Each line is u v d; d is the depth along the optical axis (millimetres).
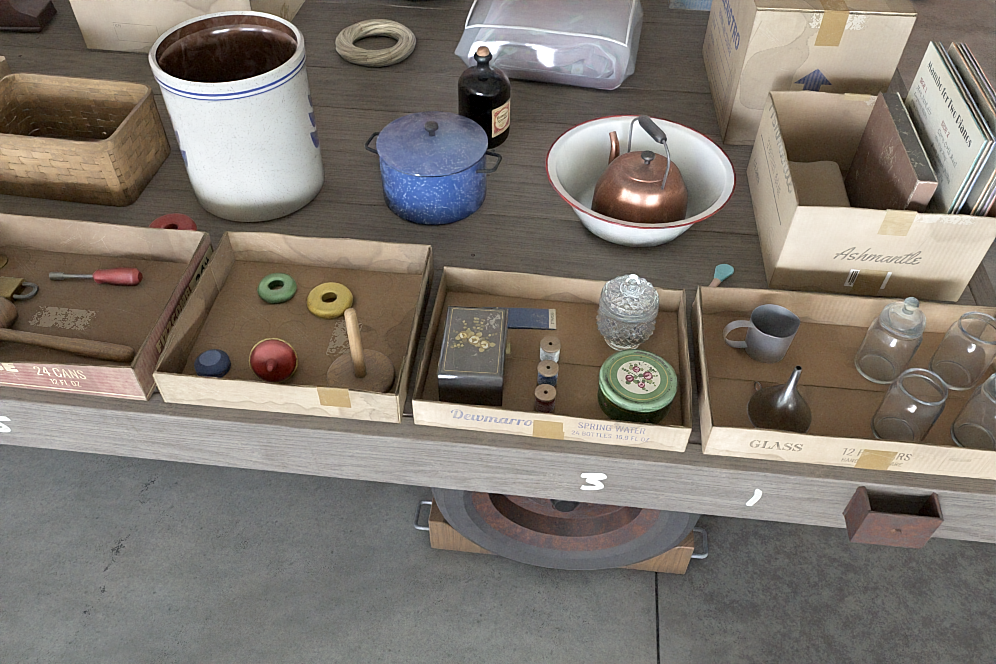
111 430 1325
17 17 2067
